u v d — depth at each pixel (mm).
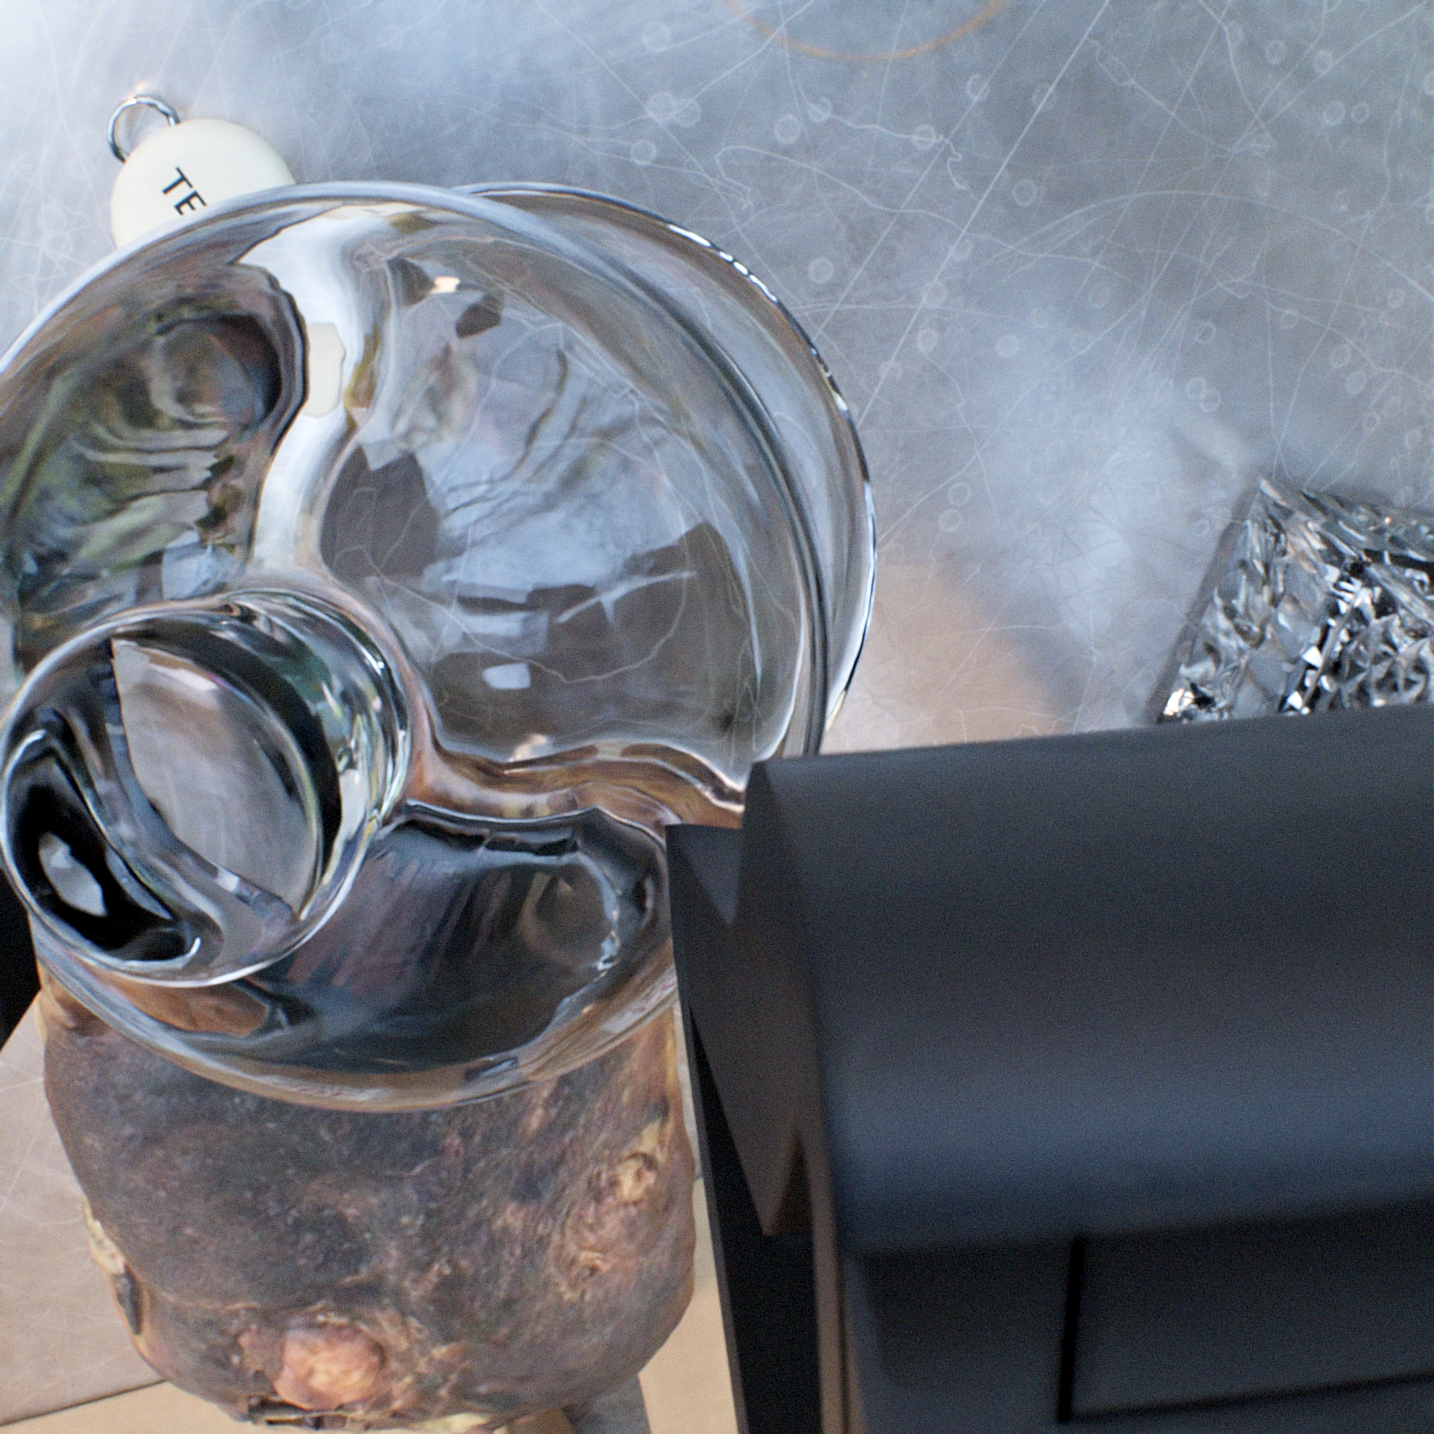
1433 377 316
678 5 240
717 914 56
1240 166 279
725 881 65
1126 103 267
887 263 274
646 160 254
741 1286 70
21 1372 387
